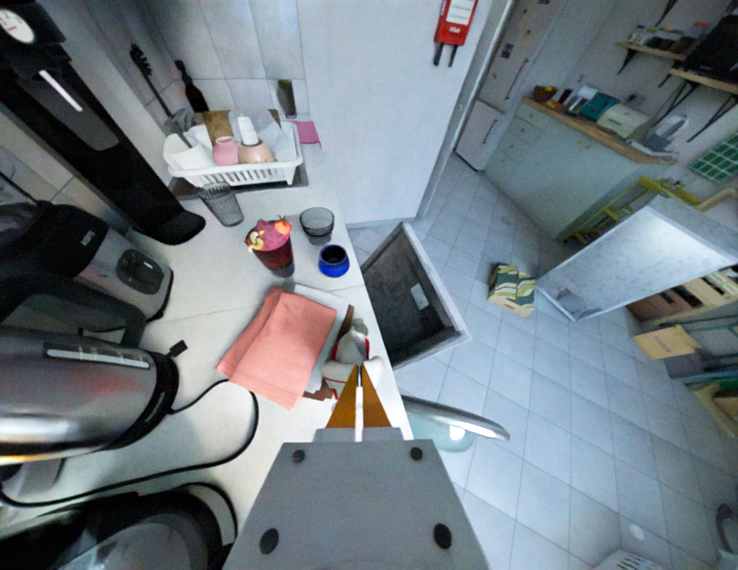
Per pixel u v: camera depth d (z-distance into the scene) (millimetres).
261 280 444
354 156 1308
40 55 220
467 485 952
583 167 1663
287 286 430
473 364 1291
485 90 2262
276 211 574
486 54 1014
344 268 434
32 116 260
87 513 197
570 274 1414
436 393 1179
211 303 404
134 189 409
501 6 877
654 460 1058
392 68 958
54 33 217
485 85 2246
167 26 664
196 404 308
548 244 2053
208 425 295
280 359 328
